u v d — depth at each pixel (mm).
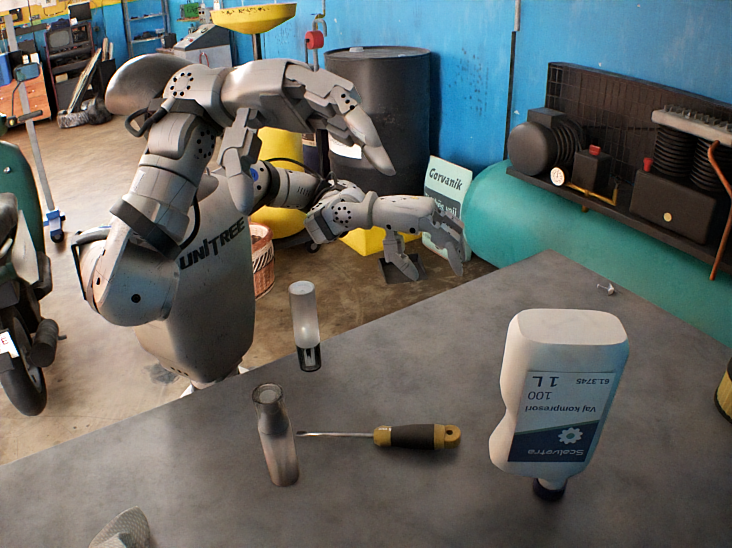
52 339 1728
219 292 720
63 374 2035
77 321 2376
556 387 432
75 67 6708
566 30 2003
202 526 523
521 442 473
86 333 2290
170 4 7205
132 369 2071
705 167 1361
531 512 529
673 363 724
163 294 437
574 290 906
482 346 781
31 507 523
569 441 467
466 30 2498
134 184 429
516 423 460
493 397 687
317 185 869
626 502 527
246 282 786
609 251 1656
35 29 6401
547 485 531
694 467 556
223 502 551
